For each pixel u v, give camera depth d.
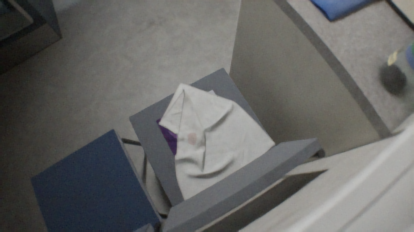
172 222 0.502
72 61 1.498
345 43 0.474
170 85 1.432
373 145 0.452
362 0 0.502
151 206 0.773
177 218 0.515
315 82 0.580
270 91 0.863
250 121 0.871
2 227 1.137
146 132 0.858
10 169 1.248
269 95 0.889
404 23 0.501
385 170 0.246
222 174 0.808
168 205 1.208
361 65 0.456
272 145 0.842
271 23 0.623
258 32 0.716
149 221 0.755
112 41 1.545
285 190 0.640
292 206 0.446
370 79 0.445
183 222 0.460
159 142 0.846
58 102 1.398
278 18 0.581
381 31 0.490
